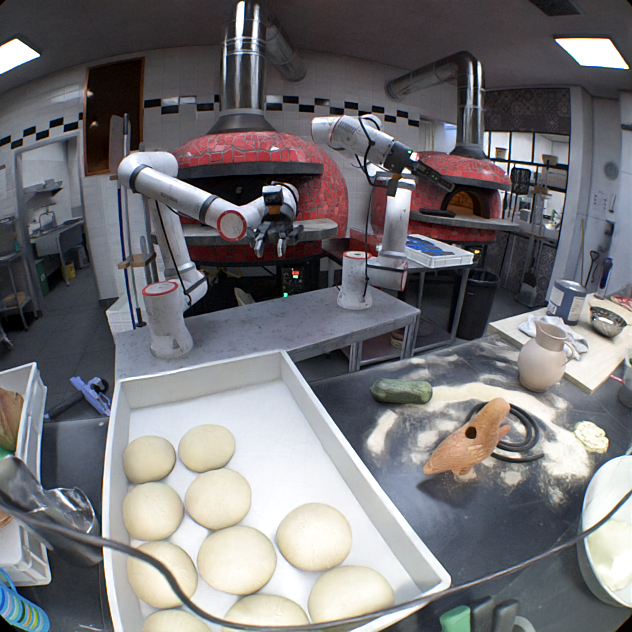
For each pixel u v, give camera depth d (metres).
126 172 0.715
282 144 1.545
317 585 0.304
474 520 0.409
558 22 1.145
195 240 1.624
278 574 0.336
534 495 0.428
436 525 0.412
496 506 0.426
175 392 0.660
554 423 0.589
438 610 0.274
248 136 1.501
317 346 1.044
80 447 0.510
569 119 2.510
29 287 2.812
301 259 2.167
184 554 0.328
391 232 1.137
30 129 2.137
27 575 0.189
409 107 3.701
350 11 1.941
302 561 0.336
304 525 0.372
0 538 0.231
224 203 0.738
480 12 1.515
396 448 0.575
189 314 3.200
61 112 2.246
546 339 0.654
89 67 2.133
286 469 0.517
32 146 2.242
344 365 2.423
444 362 0.850
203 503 0.399
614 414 0.569
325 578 0.311
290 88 3.127
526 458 0.500
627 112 1.690
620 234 2.313
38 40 1.142
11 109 1.869
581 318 1.075
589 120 2.391
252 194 1.821
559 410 0.626
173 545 0.338
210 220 0.740
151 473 0.450
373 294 1.425
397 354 2.089
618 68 1.257
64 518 0.253
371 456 0.559
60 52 1.584
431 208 2.853
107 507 0.326
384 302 1.343
